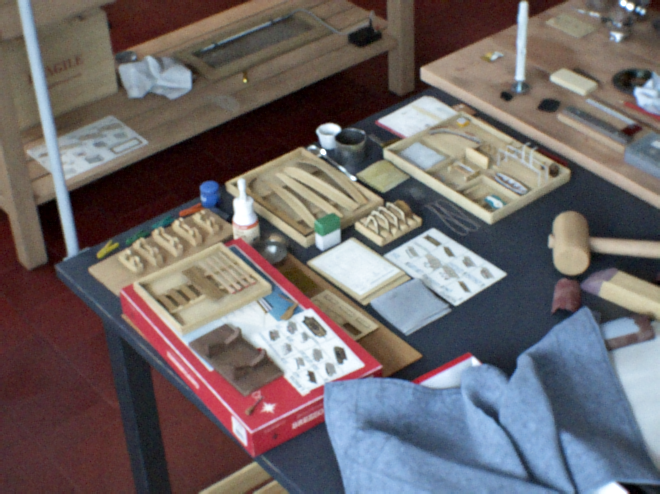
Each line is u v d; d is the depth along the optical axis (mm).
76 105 3793
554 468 1784
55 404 3099
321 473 1863
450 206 2372
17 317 3365
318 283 2203
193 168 3887
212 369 1966
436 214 2354
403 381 1910
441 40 4459
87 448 2979
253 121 4086
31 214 3438
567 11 2920
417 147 2519
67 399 3112
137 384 2404
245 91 3841
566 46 2791
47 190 3469
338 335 2017
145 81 3844
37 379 3172
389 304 2135
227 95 3830
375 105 4133
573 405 1931
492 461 1817
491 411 1901
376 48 4017
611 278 2130
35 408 3091
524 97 2629
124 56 4036
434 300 2150
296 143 3974
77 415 3067
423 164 2471
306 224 2339
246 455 2942
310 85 4250
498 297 2160
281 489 2793
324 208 2362
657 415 1925
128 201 3764
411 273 2220
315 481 1851
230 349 1989
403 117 2618
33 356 3241
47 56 3651
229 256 2177
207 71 3917
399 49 4069
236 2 4753
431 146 2527
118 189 3815
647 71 2681
